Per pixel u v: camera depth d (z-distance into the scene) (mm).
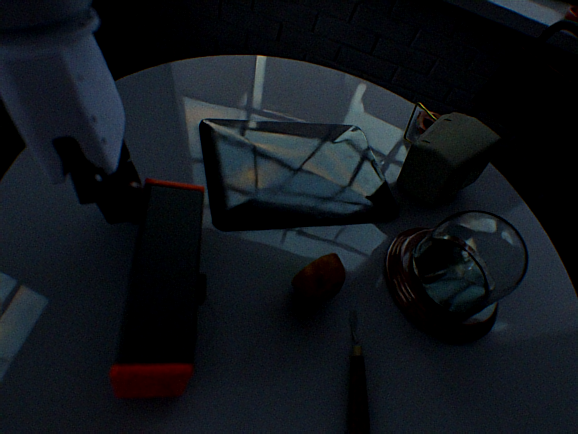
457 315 404
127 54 1518
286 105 568
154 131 466
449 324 397
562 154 941
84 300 330
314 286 351
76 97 240
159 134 465
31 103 232
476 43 1239
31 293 322
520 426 373
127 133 452
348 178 501
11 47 218
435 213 520
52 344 304
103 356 309
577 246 1753
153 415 295
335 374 352
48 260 341
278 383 334
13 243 342
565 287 505
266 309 371
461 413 364
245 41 1381
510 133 1479
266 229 426
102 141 269
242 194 436
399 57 1325
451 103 1425
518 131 1002
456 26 1218
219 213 412
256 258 401
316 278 350
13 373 286
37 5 209
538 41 908
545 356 430
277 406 323
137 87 503
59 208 373
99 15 1417
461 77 1340
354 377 343
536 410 388
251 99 554
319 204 460
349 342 375
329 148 526
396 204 497
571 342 453
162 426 292
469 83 1352
